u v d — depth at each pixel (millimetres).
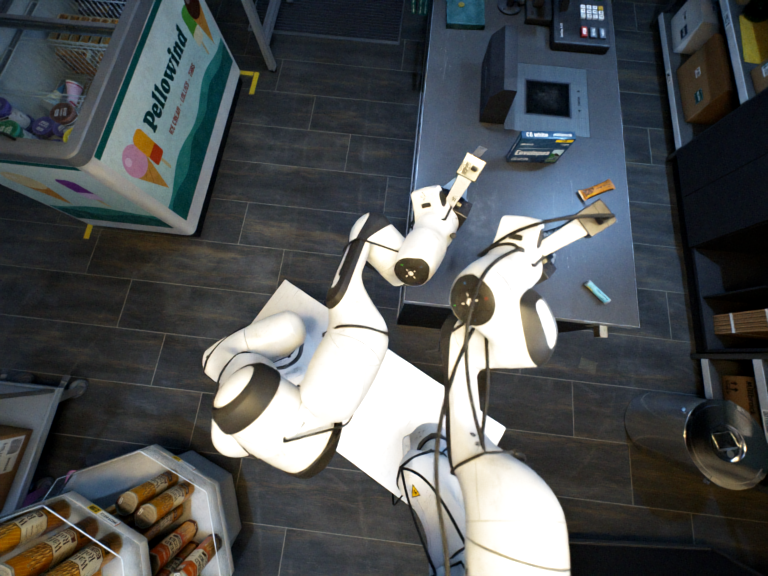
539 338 411
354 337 479
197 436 1689
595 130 1097
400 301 1637
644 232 1995
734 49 1743
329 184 2068
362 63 2316
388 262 644
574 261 978
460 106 1119
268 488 1630
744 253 1838
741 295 1636
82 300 1869
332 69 2301
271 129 2171
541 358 420
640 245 1973
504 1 1235
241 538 1575
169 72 1544
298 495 1623
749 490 1639
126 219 1721
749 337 1701
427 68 1160
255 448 425
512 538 315
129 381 1757
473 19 1215
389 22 2412
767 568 1555
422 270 568
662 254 1959
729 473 1331
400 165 2106
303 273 1917
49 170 1254
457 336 493
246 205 2027
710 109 1944
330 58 2326
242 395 406
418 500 627
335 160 2113
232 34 2377
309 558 1556
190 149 1756
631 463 1668
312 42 2362
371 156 2122
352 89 2258
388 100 2236
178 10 1557
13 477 1453
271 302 1127
